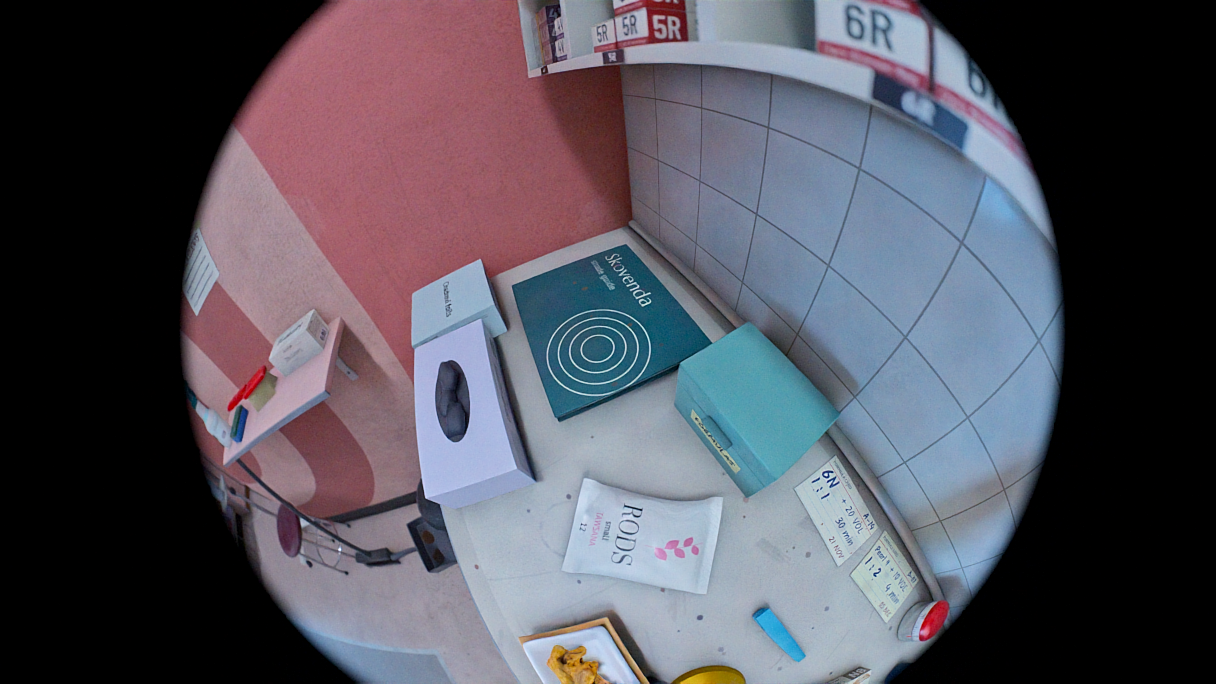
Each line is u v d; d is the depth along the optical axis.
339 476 0.707
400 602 0.680
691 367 0.297
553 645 0.167
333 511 0.812
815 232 0.254
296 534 0.453
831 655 0.118
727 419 0.258
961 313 0.125
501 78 0.342
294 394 0.316
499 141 0.421
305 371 0.350
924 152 0.108
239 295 0.229
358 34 0.140
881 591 0.155
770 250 0.327
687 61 0.104
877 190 0.167
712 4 0.069
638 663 0.169
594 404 0.379
